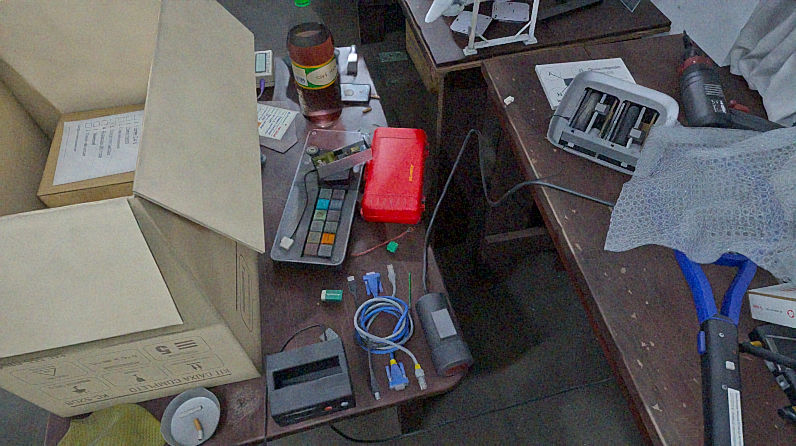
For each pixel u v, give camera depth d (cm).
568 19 105.1
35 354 66.6
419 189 106.8
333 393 79.1
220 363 80.6
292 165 118.2
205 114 63.1
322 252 100.1
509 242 137.5
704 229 70.5
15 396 141.8
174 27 66.7
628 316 65.6
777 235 70.1
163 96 57.9
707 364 59.3
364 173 116.4
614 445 132.2
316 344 84.0
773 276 68.9
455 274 163.2
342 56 142.8
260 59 135.5
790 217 73.5
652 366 61.7
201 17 73.9
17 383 72.0
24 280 50.2
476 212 178.1
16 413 139.1
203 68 67.9
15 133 84.6
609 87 90.8
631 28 102.9
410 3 109.5
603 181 79.3
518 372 143.9
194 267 61.4
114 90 88.9
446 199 148.4
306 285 99.1
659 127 85.3
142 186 48.7
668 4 105.3
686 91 86.2
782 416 56.9
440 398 139.8
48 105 88.8
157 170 51.4
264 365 89.6
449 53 98.8
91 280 51.7
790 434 57.0
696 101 83.0
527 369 144.4
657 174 75.3
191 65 65.8
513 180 119.6
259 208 63.0
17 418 138.3
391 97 215.2
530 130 86.3
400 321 90.8
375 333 93.0
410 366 89.2
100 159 83.1
